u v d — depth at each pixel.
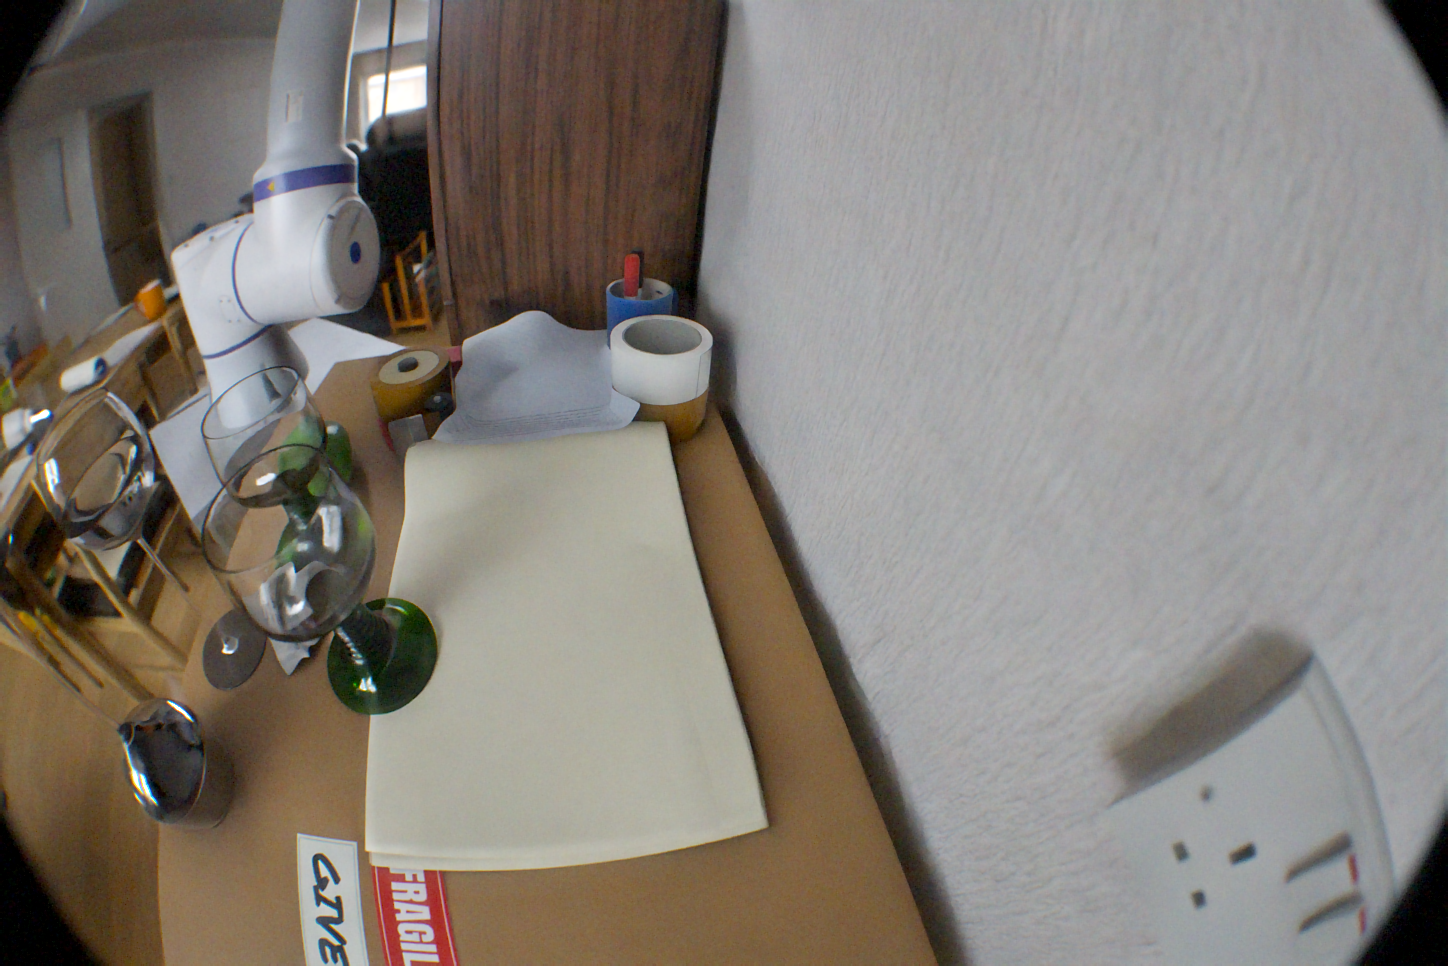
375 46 3.846
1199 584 0.102
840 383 0.339
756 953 0.174
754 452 0.535
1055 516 0.168
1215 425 0.097
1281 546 0.073
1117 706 0.130
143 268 1.856
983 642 0.210
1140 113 0.094
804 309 0.383
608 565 0.364
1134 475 0.130
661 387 0.444
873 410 0.301
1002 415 0.195
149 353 0.603
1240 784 0.057
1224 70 0.054
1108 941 0.092
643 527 0.391
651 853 0.215
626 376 0.445
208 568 0.914
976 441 0.213
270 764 0.184
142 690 0.503
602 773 0.248
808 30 0.296
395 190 2.190
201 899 0.080
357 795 0.195
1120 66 0.092
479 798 0.219
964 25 0.155
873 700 0.314
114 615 0.360
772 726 0.287
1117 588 0.137
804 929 0.186
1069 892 0.125
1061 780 0.150
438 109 0.432
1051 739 0.160
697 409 0.487
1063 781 0.149
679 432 0.486
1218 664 0.090
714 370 0.673
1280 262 0.063
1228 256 0.081
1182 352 0.106
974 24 0.149
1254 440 0.083
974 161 0.181
